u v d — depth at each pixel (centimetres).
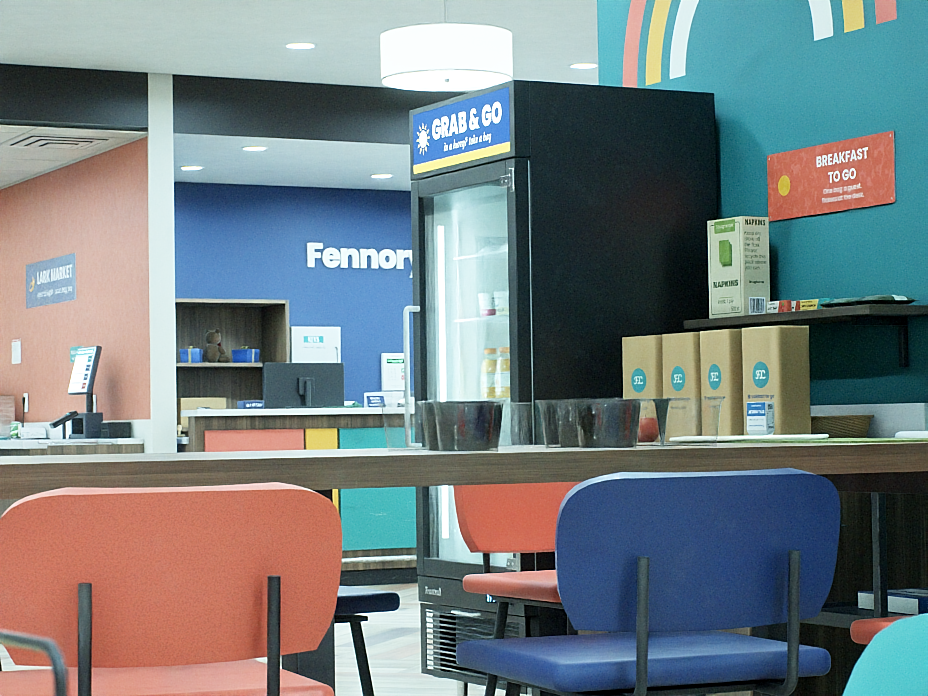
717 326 655.8
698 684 296.5
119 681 272.1
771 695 298.4
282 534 259.0
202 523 254.0
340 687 814.5
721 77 690.9
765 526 289.1
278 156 1418.8
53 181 1456.7
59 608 250.8
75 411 1315.9
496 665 301.1
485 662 304.8
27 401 1505.7
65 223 1433.6
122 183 1333.8
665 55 719.3
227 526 255.3
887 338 618.4
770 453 340.4
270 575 256.5
